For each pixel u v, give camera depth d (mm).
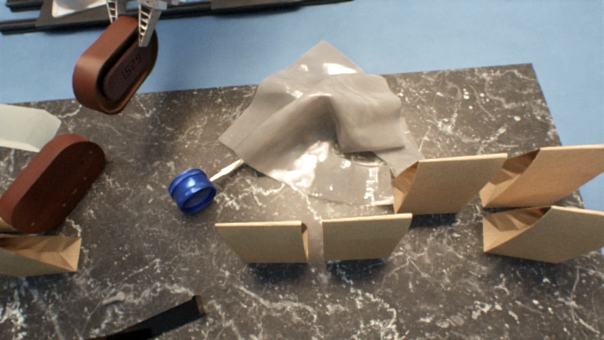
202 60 588
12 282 465
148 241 468
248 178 490
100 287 450
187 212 458
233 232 331
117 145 535
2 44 655
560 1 559
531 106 489
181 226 472
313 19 599
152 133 537
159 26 631
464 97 506
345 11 599
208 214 475
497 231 409
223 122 532
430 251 426
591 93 490
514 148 467
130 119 552
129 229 478
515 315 389
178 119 543
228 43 597
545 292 395
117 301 441
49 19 630
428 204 411
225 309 424
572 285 395
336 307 412
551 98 493
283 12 613
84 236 481
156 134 536
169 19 635
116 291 446
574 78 502
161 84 577
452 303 401
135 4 661
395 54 552
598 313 382
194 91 561
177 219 477
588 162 331
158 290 441
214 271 443
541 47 528
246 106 539
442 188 369
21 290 460
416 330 393
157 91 572
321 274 428
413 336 391
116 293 445
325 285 423
